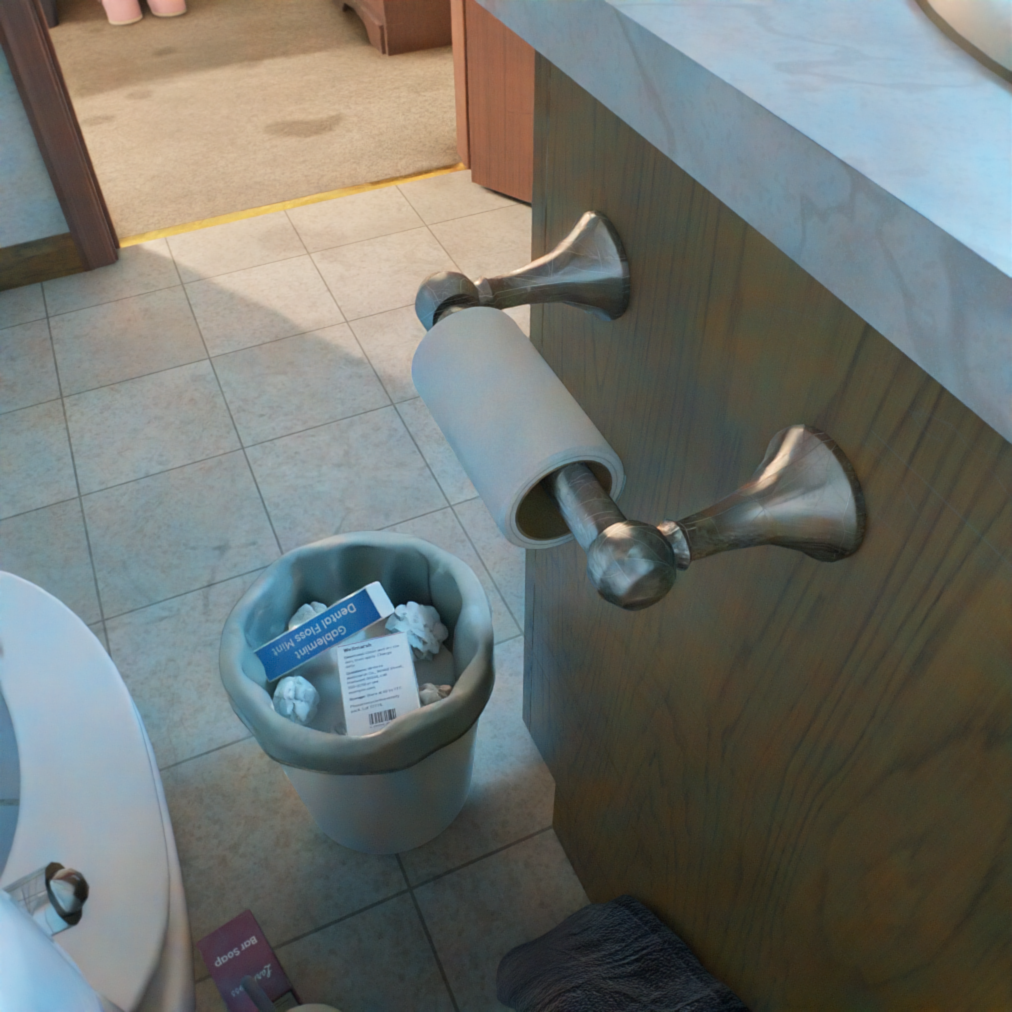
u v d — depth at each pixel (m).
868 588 0.341
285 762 0.749
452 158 1.936
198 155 1.954
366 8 2.350
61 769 0.583
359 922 0.886
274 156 1.947
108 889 0.531
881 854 0.387
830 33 0.323
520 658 1.091
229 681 0.763
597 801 0.764
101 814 0.562
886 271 0.256
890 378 0.296
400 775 0.781
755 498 0.335
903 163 0.257
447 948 0.869
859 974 0.436
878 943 0.411
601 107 0.411
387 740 0.721
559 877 0.915
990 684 0.296
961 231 0.232
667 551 0.319
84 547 1.209
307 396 1.415
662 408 0.447
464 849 0.935
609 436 0.515
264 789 0.979
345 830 0.883
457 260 1.670
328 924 0.884
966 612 0.296
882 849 0.385
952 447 0.280
